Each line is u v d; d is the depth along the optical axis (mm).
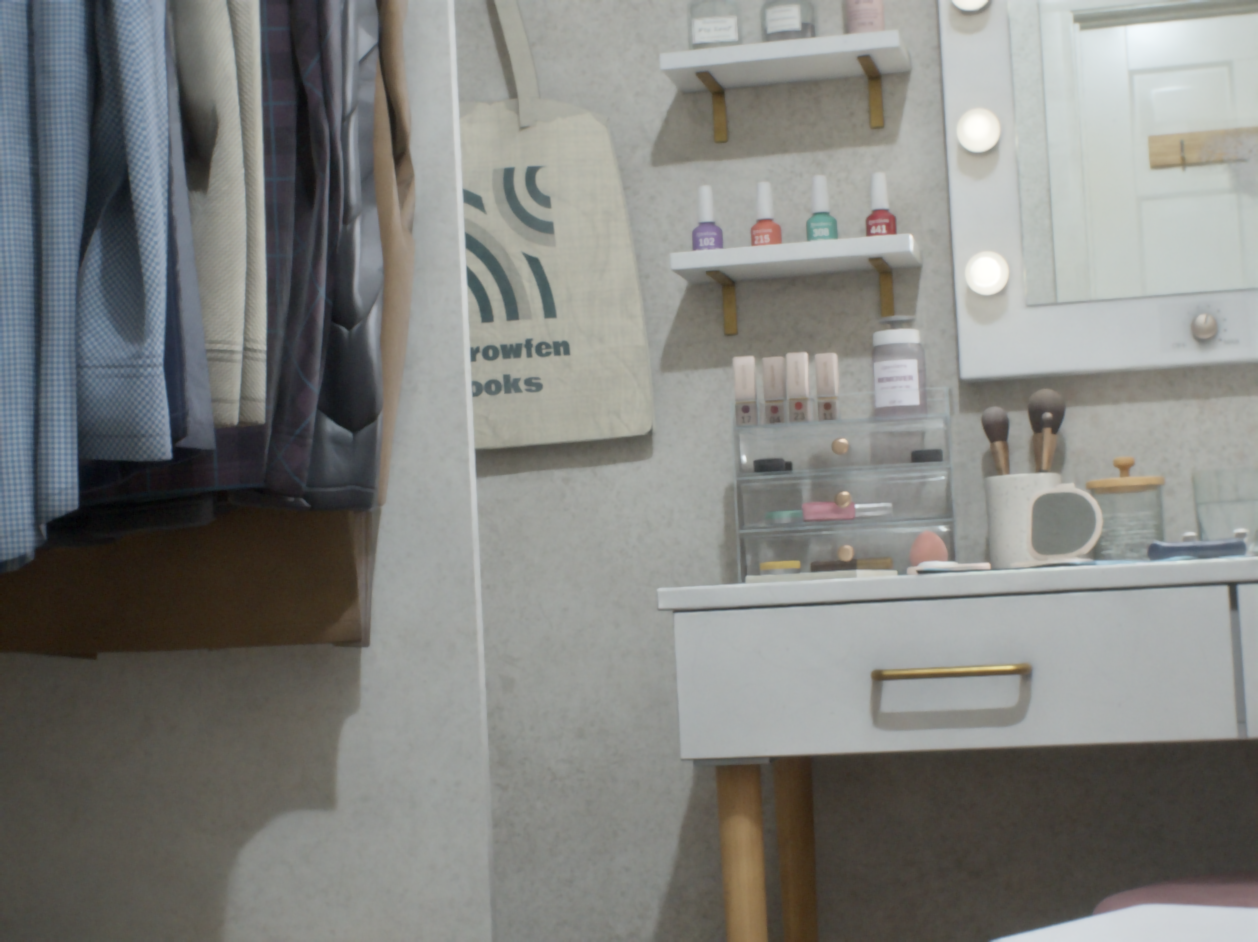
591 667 2638
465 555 2183
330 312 1936
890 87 2597
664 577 2626
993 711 2099
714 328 2626
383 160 2113
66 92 1590
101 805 2248
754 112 2628
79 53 1594
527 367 2627
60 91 1591
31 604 2157
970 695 2104
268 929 2207
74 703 2258
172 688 2238
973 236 2526
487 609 2667
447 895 2173
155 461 1677
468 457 2187
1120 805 2511
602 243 2620
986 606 2104
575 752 2638
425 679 2186
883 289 2584
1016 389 2554
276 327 1903
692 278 2580
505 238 2639
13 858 2264
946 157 2581
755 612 2148
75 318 1589
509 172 2647
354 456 2016
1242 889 2113
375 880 2188
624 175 2656
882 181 2537
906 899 2554
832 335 2598
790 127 2618
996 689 2099
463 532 2185
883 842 2562
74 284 1590
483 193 2651
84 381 1596
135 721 2244
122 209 1620
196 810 2228
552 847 2639
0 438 1582
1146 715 2071
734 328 2617
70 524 2055
